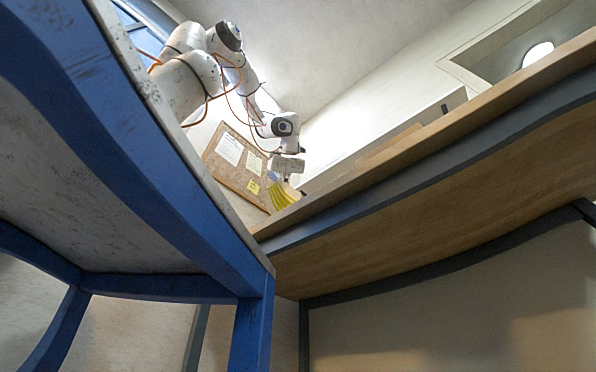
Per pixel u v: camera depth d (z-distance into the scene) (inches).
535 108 9.06
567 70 8.20
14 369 11.53
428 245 22.84
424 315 25.65
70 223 8.57
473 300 22.26
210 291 10.85
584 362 13.24
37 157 5.48
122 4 36.91
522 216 18.67
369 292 30.48
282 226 20.38
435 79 47.28
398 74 59.84
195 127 41.60
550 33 52.40
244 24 62.75
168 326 22.45
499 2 41.78
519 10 35.34
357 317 32.18
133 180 4.25
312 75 75.16
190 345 20.62
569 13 49.05
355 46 66.86
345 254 24.44
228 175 42.37
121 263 11.68
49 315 14.12
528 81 8.93
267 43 67.31
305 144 77.86
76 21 2.59
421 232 20.79
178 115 14.81
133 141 3.98
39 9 2.14
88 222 8.36
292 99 82.37
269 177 53.57
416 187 13.27
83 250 10.85
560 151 12.09
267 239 21.90
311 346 34.59
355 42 65.89
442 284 26.14
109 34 3.25
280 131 34.35
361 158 26.64
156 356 19.78
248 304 9.88
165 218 5.27
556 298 15.65
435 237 21.54
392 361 25.01
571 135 10.99
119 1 36.30
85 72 2.88
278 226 20.40
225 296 10.49
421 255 24.70
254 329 9.00
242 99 32.66
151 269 11.93
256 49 68.80
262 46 68.05
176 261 10.73
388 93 58.43
